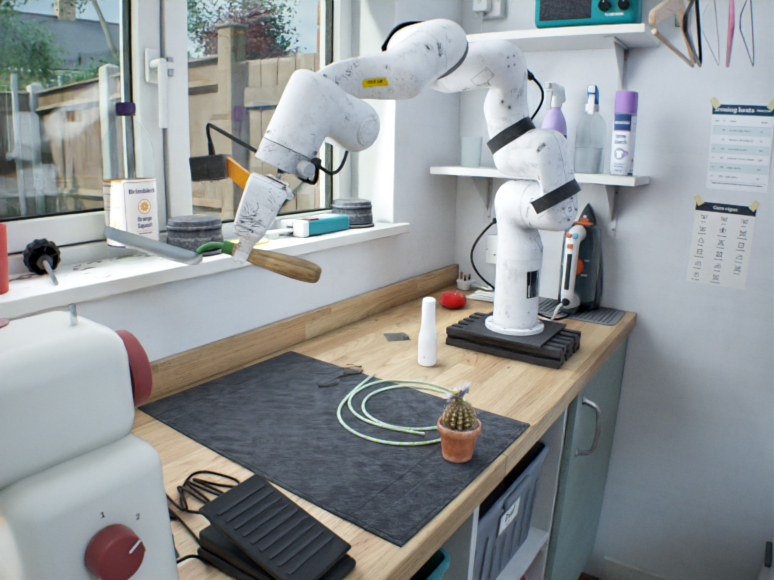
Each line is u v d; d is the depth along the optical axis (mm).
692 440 1468
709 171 1329
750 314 1331
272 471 732
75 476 367
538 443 1179
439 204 1681
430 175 1614
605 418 1438
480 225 1732
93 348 390
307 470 738
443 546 860
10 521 332
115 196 908
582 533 1473
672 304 1443
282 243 1169
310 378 1039
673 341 1458
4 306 705
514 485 1018
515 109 1035
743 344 1353
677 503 1519
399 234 1476
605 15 1263
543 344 1117
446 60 885
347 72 853
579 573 1569
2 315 704
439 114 1606
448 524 655
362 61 846
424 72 852
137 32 982
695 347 1426
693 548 1509
